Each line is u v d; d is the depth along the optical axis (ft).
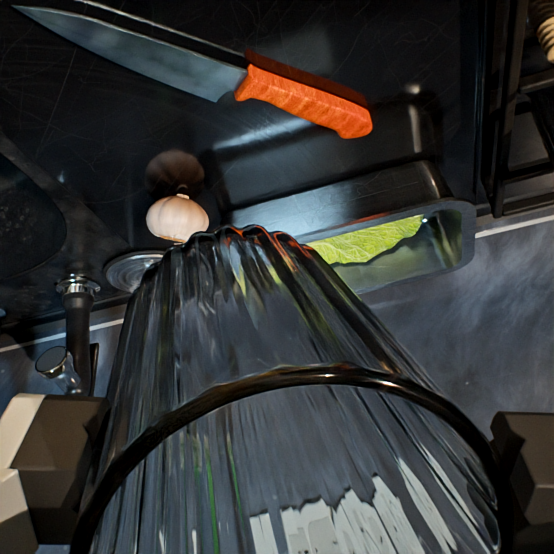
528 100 1.648
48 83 1.403
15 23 1.246
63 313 2.556
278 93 1.462
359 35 1.396
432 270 2.153
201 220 1.815
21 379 2.584
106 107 1.497
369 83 1.544
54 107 1.474
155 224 1.794
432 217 2.190
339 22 1.354
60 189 1.778
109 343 2.534
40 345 2.626
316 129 1.681
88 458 0.299
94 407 0.314
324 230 1.779
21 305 2.439
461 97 1.640
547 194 2.017
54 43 1.304
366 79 1.529
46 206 2.229
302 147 1.746
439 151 1.854
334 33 1.381
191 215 1.792
